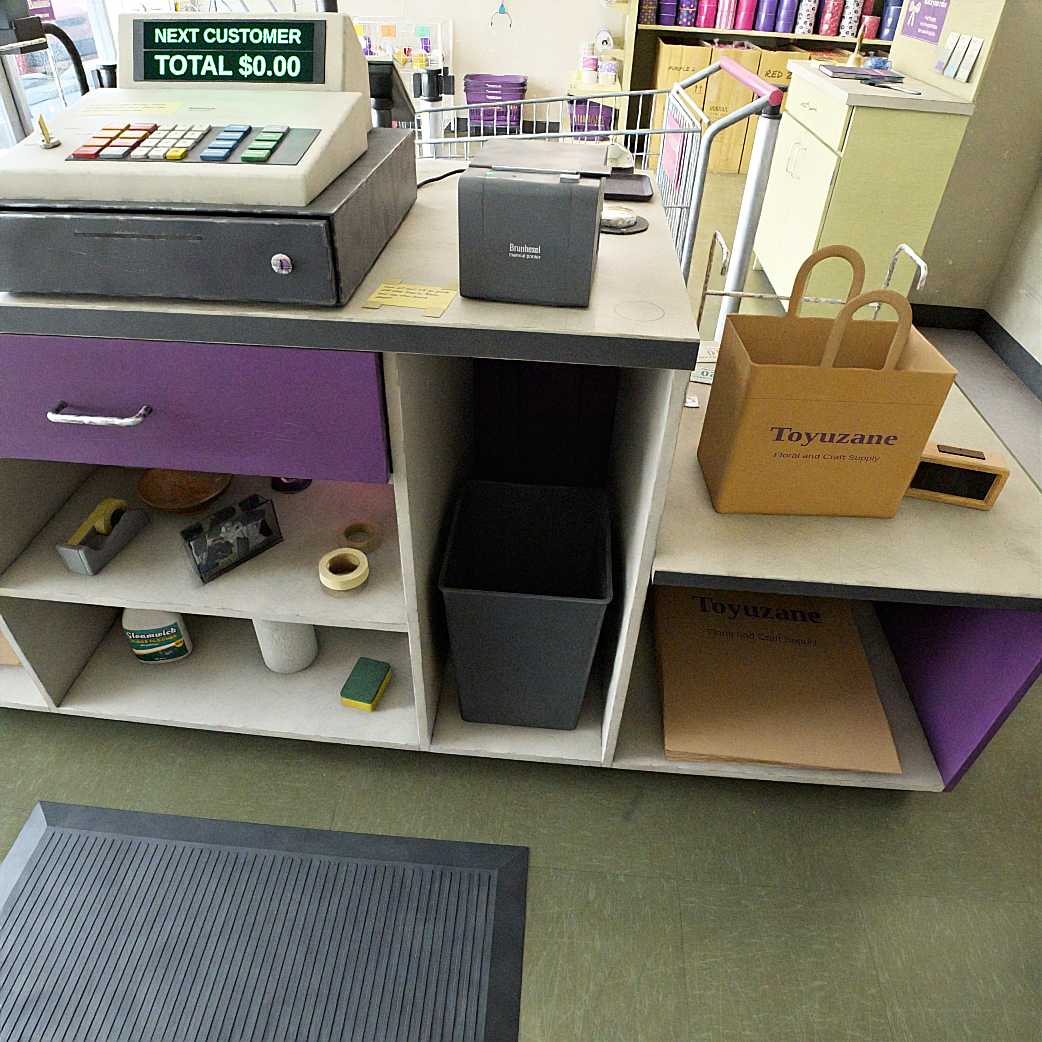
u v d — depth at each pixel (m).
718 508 1.028
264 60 0.871
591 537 1.330
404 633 1.478
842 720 1.277
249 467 0.896
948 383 0.895
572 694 1.227
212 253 0.730
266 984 1.063
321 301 0.754
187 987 1.054
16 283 0.767
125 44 0.878
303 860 1.215
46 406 0.863
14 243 0.738
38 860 1.192
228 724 1.296
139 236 0.724
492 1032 1.027
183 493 1.301
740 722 1.270
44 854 1.202
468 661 1.189
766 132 2.077
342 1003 1.048
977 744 1.151
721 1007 1.065
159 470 1.311
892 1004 1.067
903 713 1.350
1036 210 2.642
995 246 2.807
